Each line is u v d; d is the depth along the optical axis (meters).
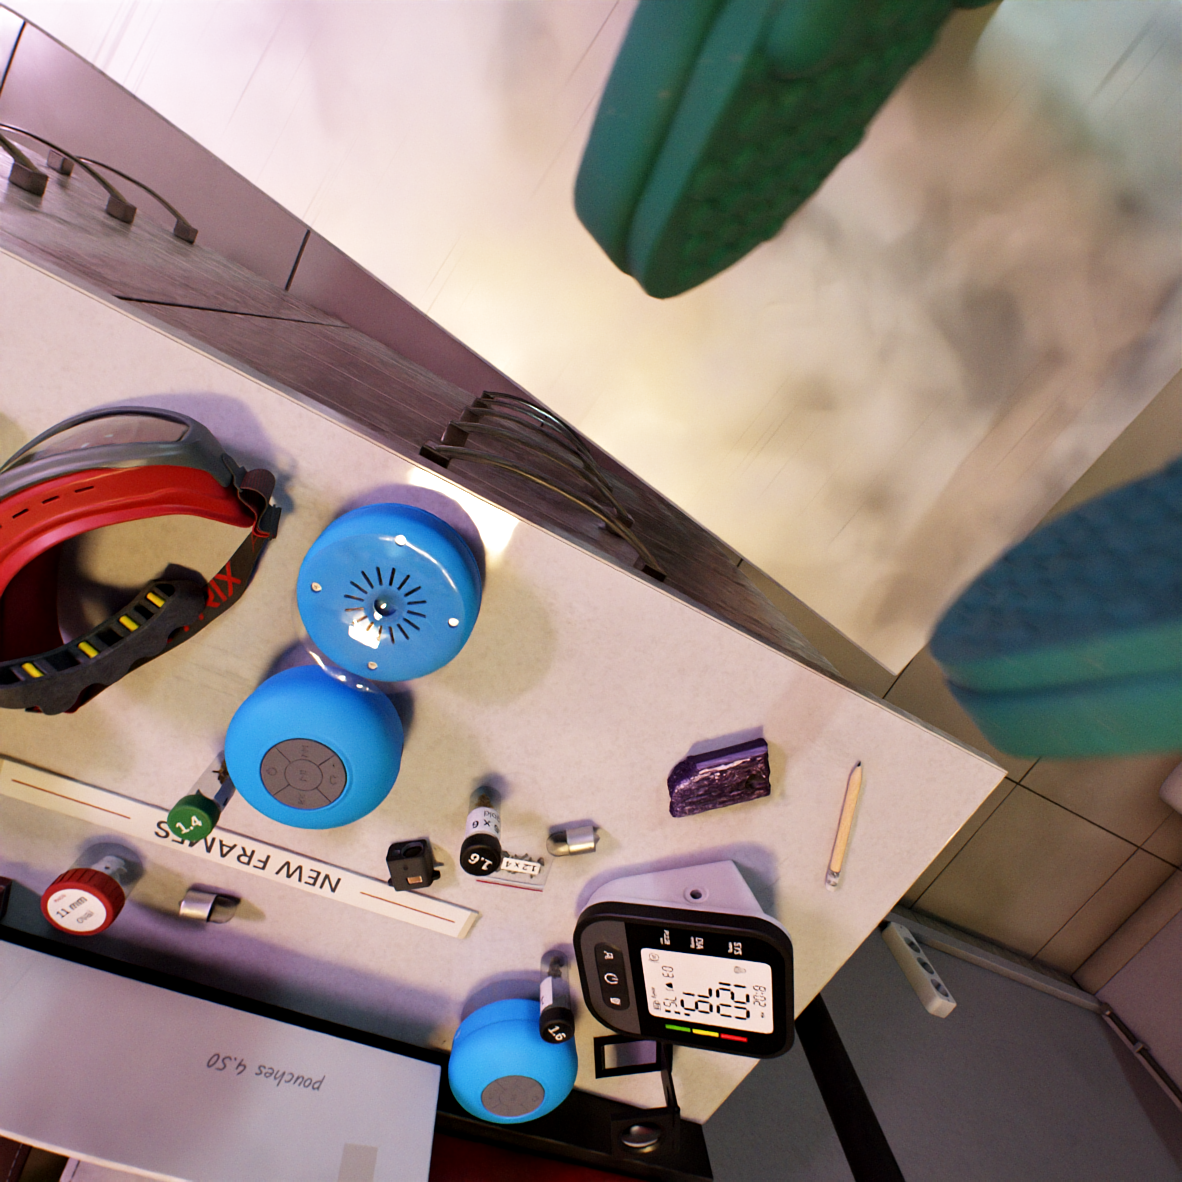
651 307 0.291
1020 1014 1.470
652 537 0.673
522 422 0.671
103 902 0.349
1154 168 0.289
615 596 0.350
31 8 0.232
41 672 0.271
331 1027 0.438
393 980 0.434
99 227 0.587
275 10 0.241
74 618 0.327
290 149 0.257
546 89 0.258
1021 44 0.267
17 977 0.334
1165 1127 1.356
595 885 0.420
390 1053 0.401
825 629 1.323
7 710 0.341
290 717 0.301
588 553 0.340
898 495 0.334
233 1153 0.319
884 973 1.327
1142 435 1.236
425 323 1.054
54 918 0.350
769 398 0.310
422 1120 0.377
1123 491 0.056
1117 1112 1.317
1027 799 1.538
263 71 0.248
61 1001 0.336
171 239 0.775
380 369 0.718
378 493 0.319
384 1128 0.363
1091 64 0.272
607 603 0.351
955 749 0.408
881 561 0.346
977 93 0.272
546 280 0.283
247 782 0.311
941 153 0.279
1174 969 1.590
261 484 0.279
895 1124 0.977
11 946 0.345
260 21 0.242
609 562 0.344
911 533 0.342
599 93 0.260
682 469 0.319
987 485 0.336
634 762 0.389
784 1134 0.859
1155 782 1.557
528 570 0.340
